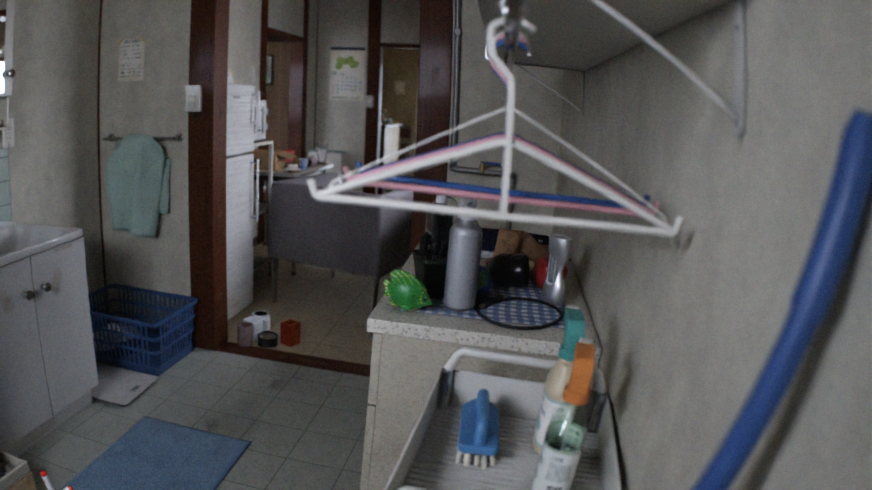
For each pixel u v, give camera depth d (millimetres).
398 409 1137
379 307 1156
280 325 2927
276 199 3305
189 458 1949
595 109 1255
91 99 2630
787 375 232
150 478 1819
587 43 889
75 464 1863
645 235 752
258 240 4850
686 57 548
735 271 410
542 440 798
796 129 290
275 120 5988
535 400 905
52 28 2259
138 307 2933
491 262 1279
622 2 520
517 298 1206
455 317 1110
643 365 684
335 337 3044
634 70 832
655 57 691
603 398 843
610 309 951
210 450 2006
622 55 924
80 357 2110
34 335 1850
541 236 1626
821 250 212
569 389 645
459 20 2045
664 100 658
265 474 1895
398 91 8589
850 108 210
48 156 2415
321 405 2362
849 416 198
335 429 2186
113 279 2939
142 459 1921
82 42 2475
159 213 2695
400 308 1153
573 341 757
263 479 1868
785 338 234
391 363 1115
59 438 2008
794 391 274
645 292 724
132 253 2853
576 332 753
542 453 680
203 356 2776
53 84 2353
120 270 2907
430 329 1065
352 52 5525
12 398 1759
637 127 823
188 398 2378
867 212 199
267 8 4364
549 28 801
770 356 245
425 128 2233
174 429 2126
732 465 257
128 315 2927
